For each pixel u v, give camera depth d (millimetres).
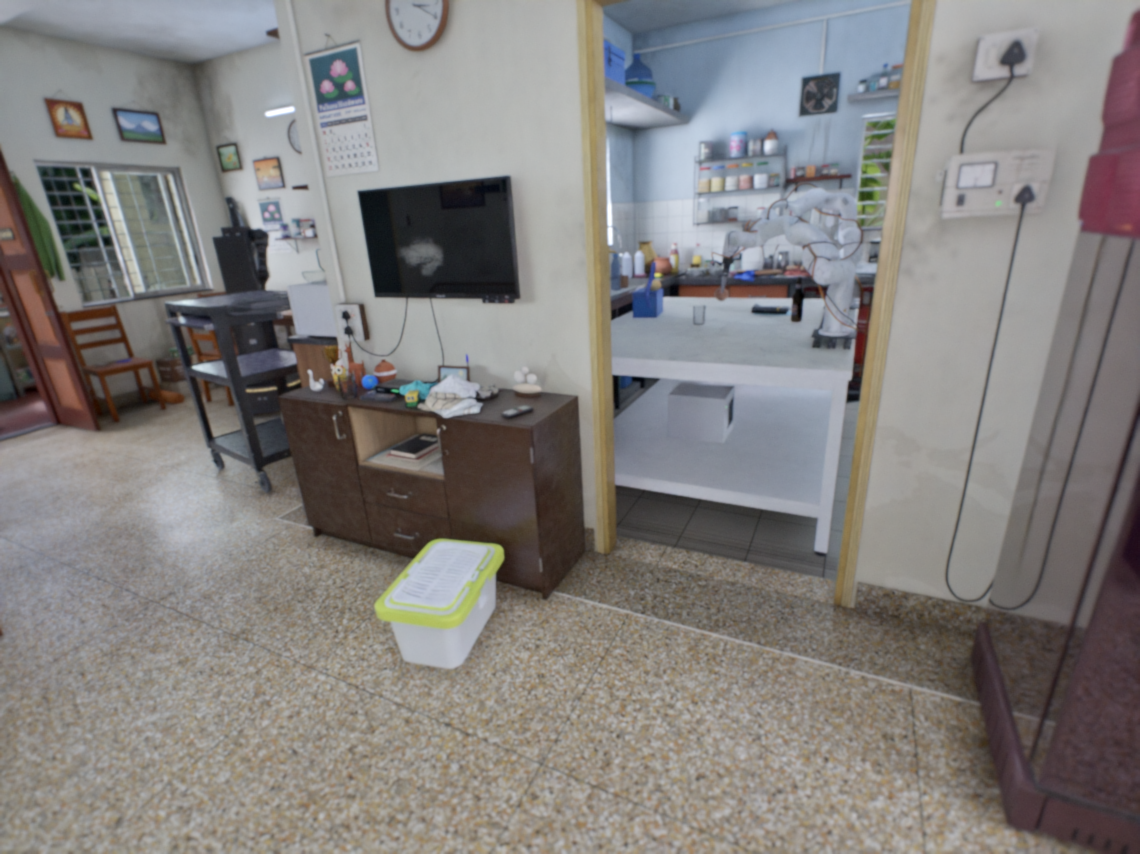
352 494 2470
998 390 1634
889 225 1619
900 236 1613
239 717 1729
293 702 1773
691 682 1765
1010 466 1684
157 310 5291
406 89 2154
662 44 5119
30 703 1825
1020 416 1631
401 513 2366
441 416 2096
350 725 1679
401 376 2658
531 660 1890
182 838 1385
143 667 1954
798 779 1445
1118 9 1288
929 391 1713
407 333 2555
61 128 4507
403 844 1345
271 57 4887
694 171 5190
